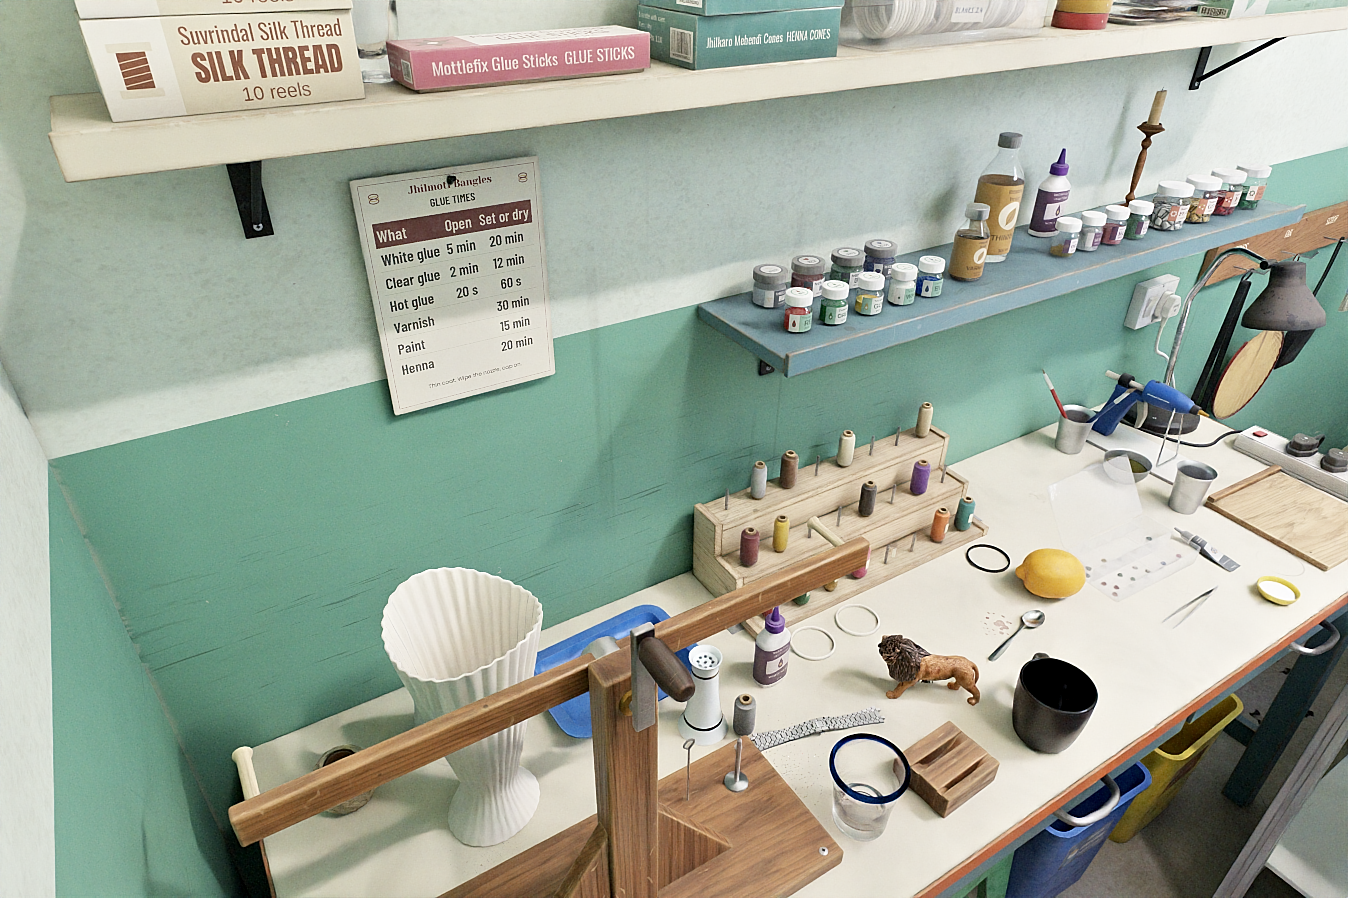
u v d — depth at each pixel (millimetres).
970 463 1586
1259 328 1448
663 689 594
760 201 1066
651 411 1134
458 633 908
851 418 1366
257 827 594
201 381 815
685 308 1083
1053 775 1022
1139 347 1757
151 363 784
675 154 971
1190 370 1932
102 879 529
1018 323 1487
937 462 1433
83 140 531
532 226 909
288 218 788
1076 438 1591
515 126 669
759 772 995
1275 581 1300
